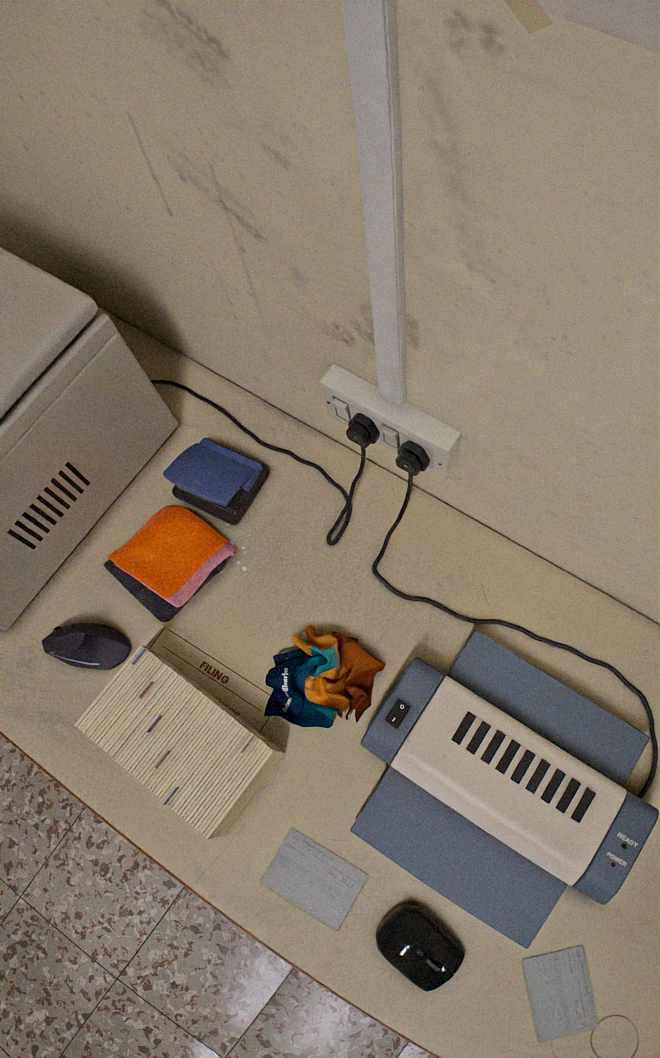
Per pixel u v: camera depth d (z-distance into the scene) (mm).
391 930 813
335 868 871
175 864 888
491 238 531
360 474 986
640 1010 776
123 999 1472
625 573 888
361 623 984
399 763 850
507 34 377
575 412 658
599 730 875
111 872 1583
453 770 834
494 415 749
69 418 891
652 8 311
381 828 854
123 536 1061
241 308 897
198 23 504
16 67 697
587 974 799
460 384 737
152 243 889
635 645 945
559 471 769
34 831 1627
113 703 885
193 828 903
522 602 978
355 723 936
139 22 536
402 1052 1395
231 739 858
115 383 932
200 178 696
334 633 955
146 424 1038
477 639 929
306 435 1101
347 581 1008
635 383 573
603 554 879
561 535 905
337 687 939
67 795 1654
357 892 859
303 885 867
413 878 862
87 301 818
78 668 992
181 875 882
